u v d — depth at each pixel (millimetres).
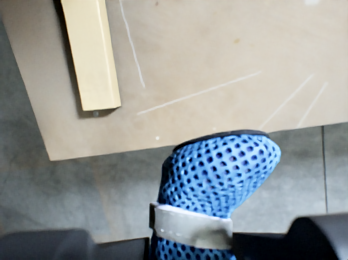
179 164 86
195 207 87
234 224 1156
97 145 282
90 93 243
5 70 1206
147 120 259
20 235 51
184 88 242
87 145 285
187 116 249
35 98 283
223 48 224
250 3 209
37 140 1280
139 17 232
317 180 1014
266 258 69
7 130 1306
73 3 222
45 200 1384
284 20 207
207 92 238
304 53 210
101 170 1240
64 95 274
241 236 92
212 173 77
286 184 1047
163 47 235
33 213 1432
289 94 222
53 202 1374
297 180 1032
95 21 222
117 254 72
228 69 228
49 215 1408
